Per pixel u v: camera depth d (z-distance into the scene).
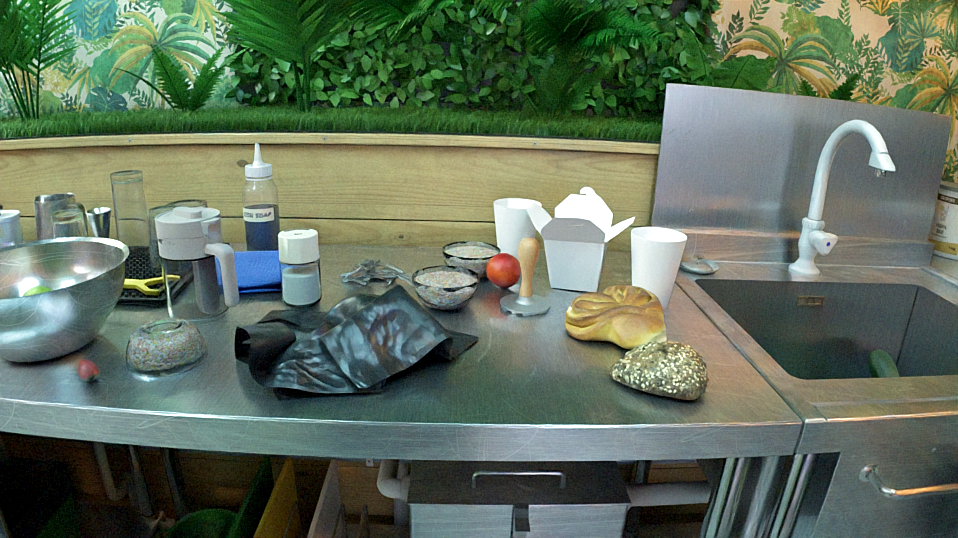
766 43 1.395
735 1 1.361
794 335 1.127
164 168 1.138
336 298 0.910
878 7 1.360
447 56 1.392
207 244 0.773
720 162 1.138
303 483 1.395
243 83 1.395
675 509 1.448
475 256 1.006
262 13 1.100
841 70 1.416
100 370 0.663
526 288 0.887
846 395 0.681
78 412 0.590
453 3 1.321
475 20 1.336
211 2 1.336
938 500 0.677
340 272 1.022
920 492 0.606
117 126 1.102
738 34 1.388
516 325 0.837
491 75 1.367
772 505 0.714
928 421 0.621
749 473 0.811
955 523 0.694
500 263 0.948
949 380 0.713
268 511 1.109
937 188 1.161
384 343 0.685
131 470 1.280
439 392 0.659
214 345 0.743
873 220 1.183
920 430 0.625
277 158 1.139
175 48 1.369
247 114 1.205
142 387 0.635
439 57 1.371
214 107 1.421
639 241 0.875
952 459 0.654
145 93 1.402
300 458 1.307
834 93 1.182
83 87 1.389
